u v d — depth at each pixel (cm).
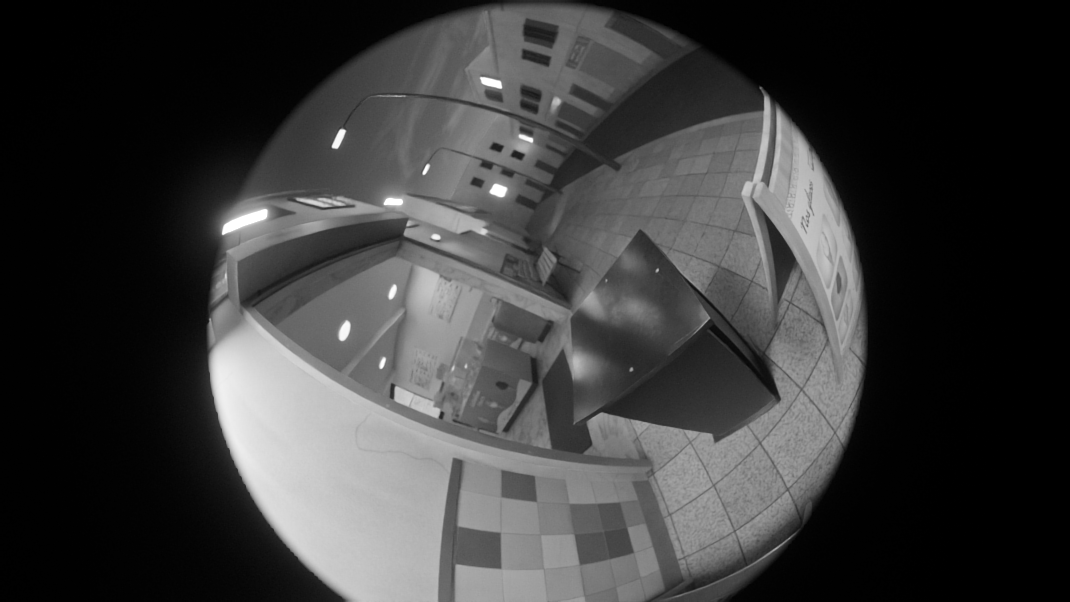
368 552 27.1
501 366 323.8
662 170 202.0
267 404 35.8
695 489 74.6
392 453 62.7
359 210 309.4
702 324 30.3
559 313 327.6
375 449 59.6
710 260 119.6
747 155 79.8
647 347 41.5
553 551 54.5
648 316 44.3
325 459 42.8
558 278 445.4
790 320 57.3
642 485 99.5
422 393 634.5
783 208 17.9
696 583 32.8
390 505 46.0
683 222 154.1
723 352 37.6
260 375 39.2
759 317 76.8
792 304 56.9
